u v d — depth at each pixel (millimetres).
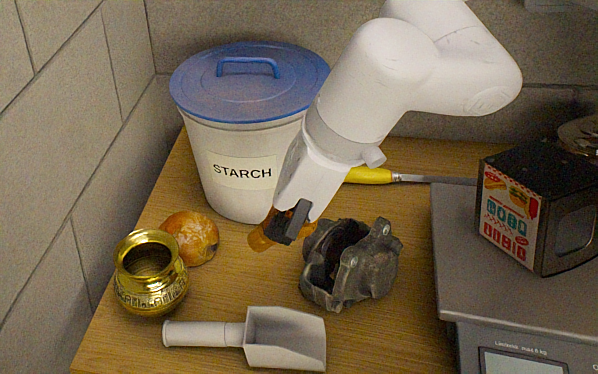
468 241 1000
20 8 944
